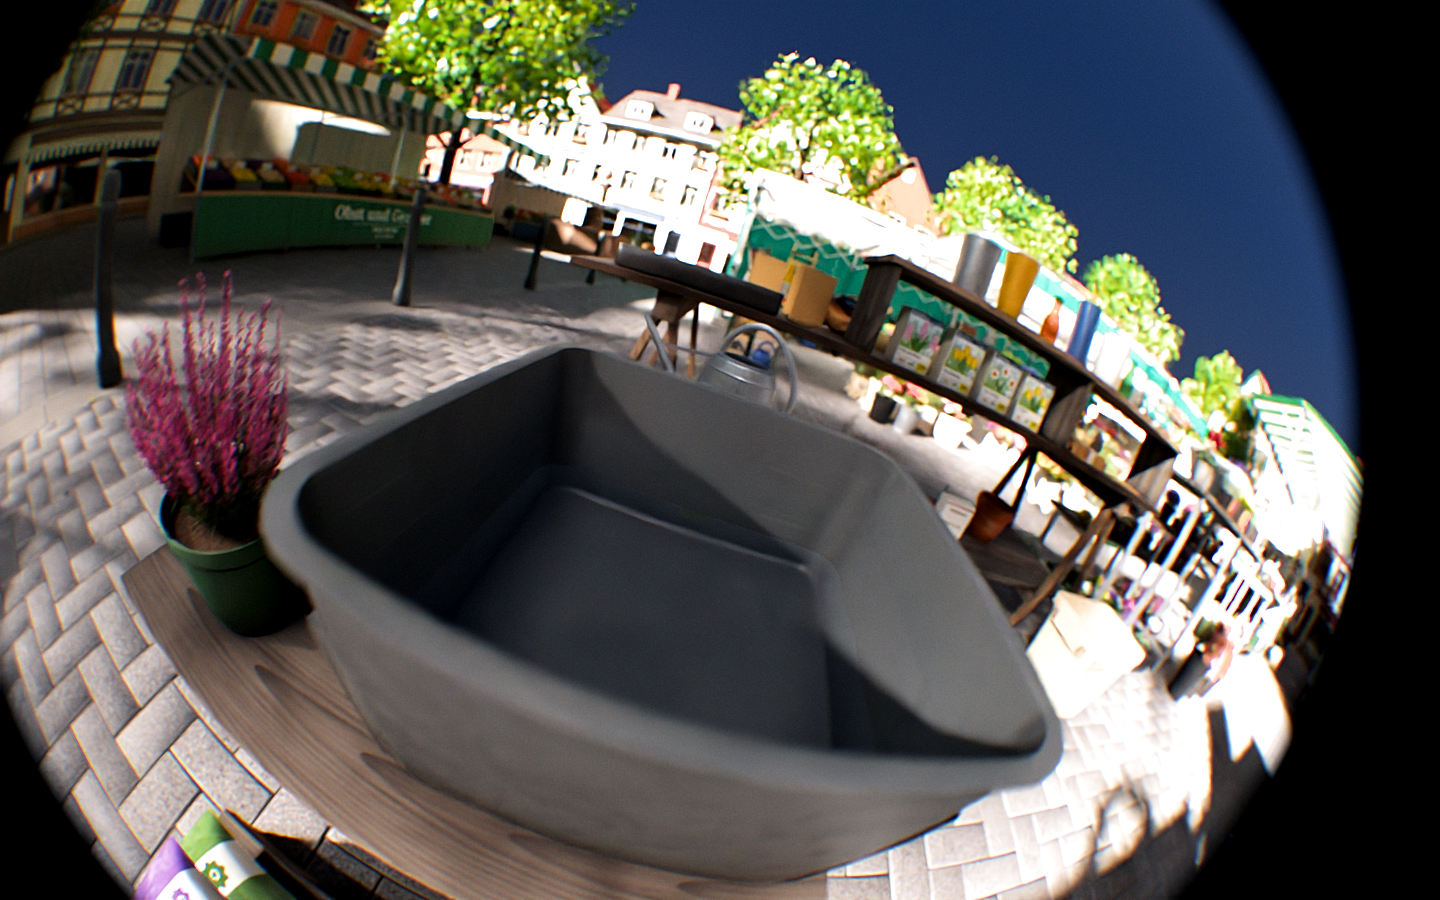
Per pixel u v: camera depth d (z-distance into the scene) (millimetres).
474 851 148
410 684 109
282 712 166
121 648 289
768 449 367
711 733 87
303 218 3791
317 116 4740
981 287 855
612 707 88
